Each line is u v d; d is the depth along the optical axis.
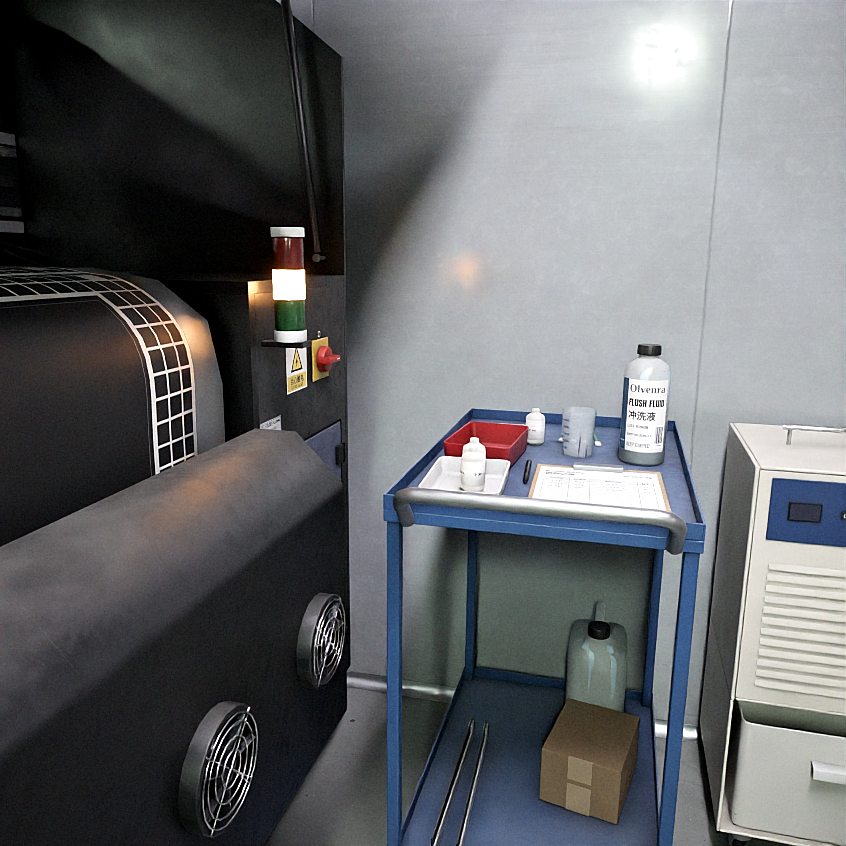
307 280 1.415
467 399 1.957
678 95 1.685
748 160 1.676
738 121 1.665
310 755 1.119
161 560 0.784
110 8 1.611
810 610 1.407
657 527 1.083
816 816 1.501
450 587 2.079
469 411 1.817
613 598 1.964
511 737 1.746
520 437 1.462
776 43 1.616
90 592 0.691
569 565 1.977
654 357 1.814
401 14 1.803
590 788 1.489
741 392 1.779
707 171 1.702
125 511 0.815
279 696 0.997
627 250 1.780
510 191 1.822
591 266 1.809
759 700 1.467
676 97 1.687
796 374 1.740
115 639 0.676
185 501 0.877
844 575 1.376
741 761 1.524
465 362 1.938
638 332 1.812
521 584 2.023
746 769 1.519
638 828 1.472
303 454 1.155
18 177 1.748
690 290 1.762
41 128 1.713
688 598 1.097
